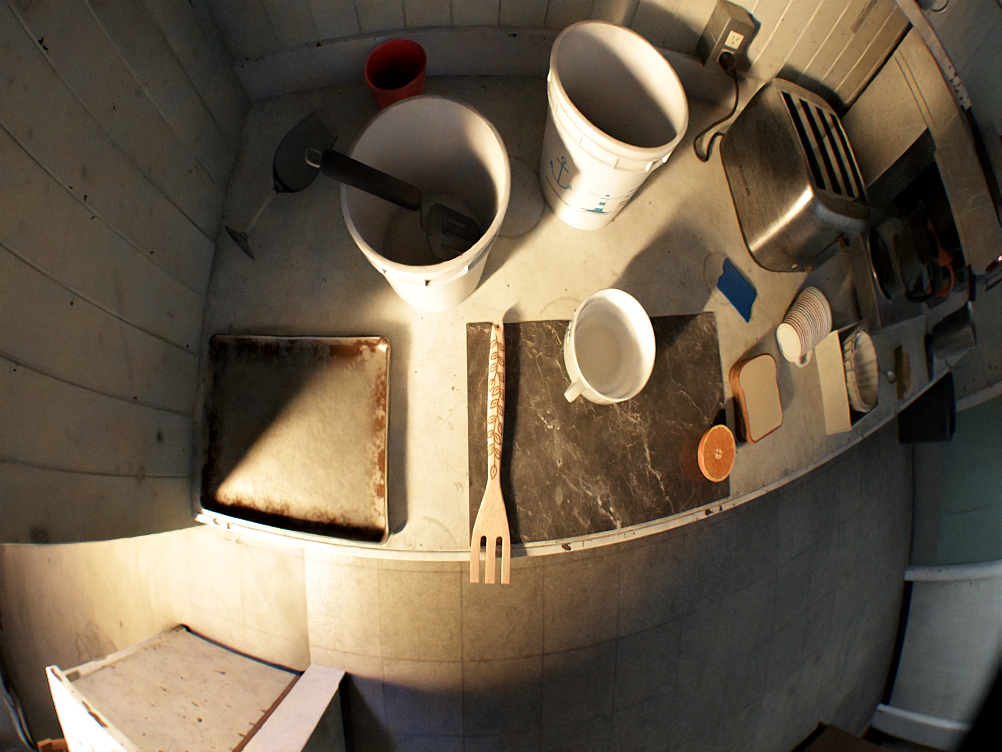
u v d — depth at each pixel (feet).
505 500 1.504
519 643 3.442
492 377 1.611
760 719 2.575
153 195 1.317
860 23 1.147
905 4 0.369
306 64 1.991
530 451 1.563
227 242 1.863
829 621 2.877
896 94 1.070
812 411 1.546
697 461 1.518
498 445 1.536
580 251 1.836
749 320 1.723
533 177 1.958
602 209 1.656
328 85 2.161
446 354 1.694
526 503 1.498
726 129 2.118
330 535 1.413
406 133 1.523
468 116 1.410
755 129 1.626
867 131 1.443
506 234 1.862
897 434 3.669
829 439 1.482
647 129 1.622
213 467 1.511
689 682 3.065
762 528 3.627
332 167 1.196
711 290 1.776
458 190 1.824
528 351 1.690
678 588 3.521
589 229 1.862
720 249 1.847
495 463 1.517
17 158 0.514
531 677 3.297
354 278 1.798
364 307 1.756
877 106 1.289
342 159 1.227
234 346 1.691
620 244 1.849
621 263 1.819
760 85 1.920
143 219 1.255
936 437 2.425
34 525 0.485
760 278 1.796
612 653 3.334
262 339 1.671
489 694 3.239
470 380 1.654
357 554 1.437
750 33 1.498
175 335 1.498
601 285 1.785
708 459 1.423
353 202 1.365
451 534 1.468
